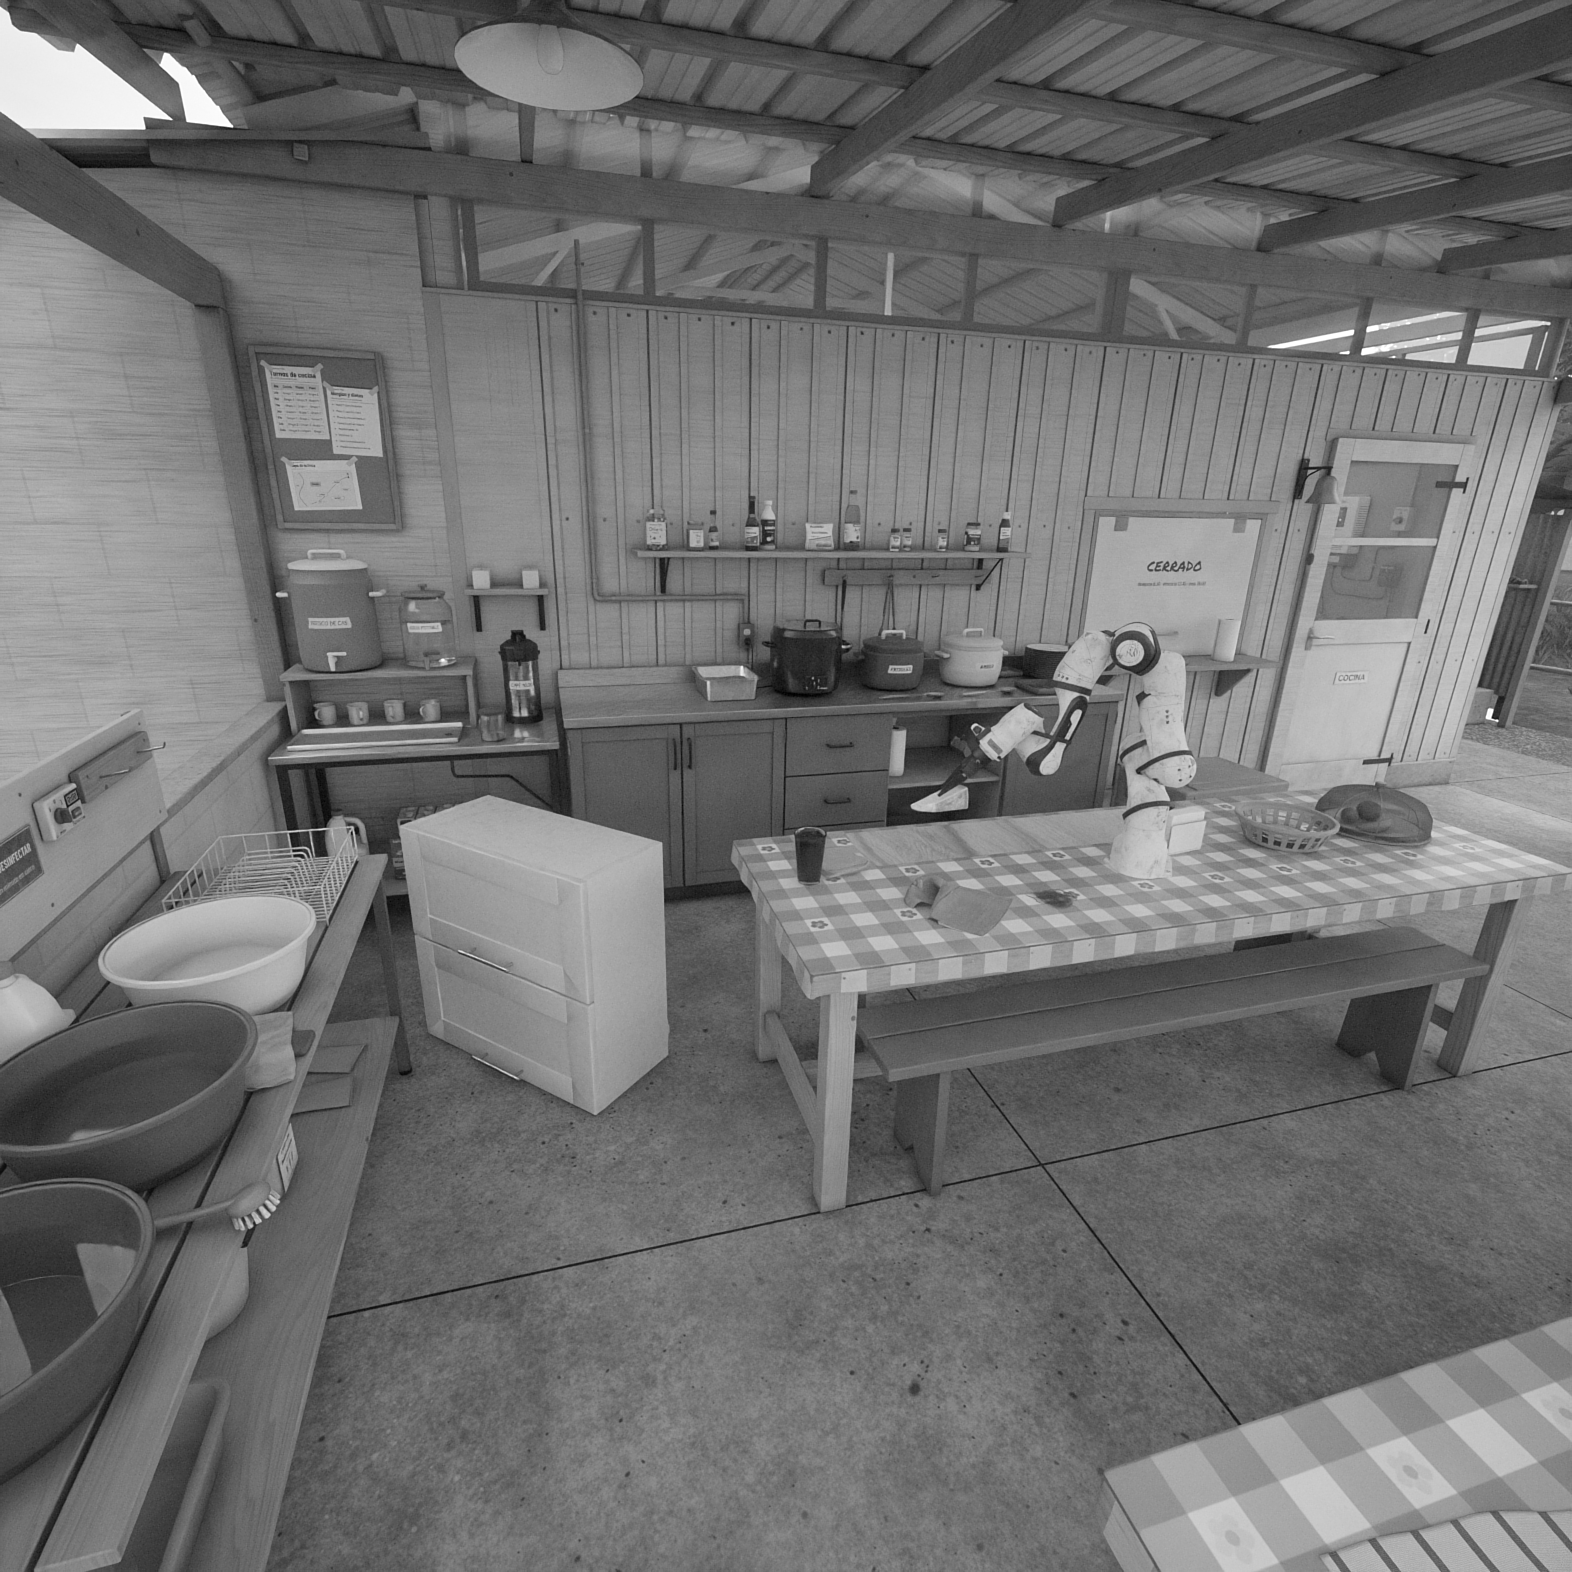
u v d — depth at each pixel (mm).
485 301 3355
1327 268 4233
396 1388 1738
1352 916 2298
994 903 2219
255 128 3037
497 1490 1564
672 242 7372
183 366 3162
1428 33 2221
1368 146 3060
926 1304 1944
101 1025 1435
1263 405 4446
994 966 2011
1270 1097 2653
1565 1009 3159
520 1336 1850
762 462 3846
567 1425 1676
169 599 3392
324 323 3236
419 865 2620
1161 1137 2475
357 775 3809
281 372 3228
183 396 3191
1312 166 3357
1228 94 2686
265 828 3135
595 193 3292
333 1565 1450
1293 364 4415
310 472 3359
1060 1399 1745
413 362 3356
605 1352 1820
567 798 4110
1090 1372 1800
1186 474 4446
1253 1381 1789
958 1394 1750
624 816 3577
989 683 4075
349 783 3811
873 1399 1737
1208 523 4583
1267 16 2204
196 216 3034
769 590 4047
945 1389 1759
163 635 3427
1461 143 3018
